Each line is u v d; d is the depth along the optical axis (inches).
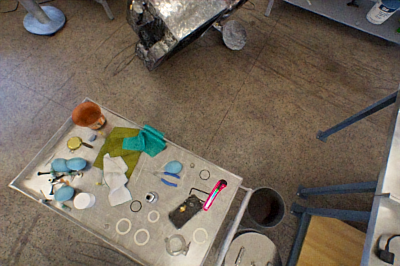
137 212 32.54
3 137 66.71
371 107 50.05
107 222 31.84
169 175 34.77
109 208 32.54
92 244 57.47
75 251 56.74
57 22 81.76
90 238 57.95
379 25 82.25
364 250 30.88
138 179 34.29
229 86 77.36
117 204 32.67
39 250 56.50
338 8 84.62
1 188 61.46
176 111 72.76
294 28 89.23
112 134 35.37
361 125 74.39
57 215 59.58
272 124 72.80
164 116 71.89
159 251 30.82
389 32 81.15
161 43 59.39
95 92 73.87
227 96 75.83
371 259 29.56
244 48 84.02
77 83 74.79
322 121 74.19
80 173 33.95
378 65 84.29
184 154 36.14
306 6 84.22
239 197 63.72
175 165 33.09
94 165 34.64
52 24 81.28
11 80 73.90
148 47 64.57
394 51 87.22
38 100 71.74
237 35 81.89
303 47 85.76
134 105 72.81
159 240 31.33
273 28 88.64
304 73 81.16
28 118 69.30
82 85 74.60
